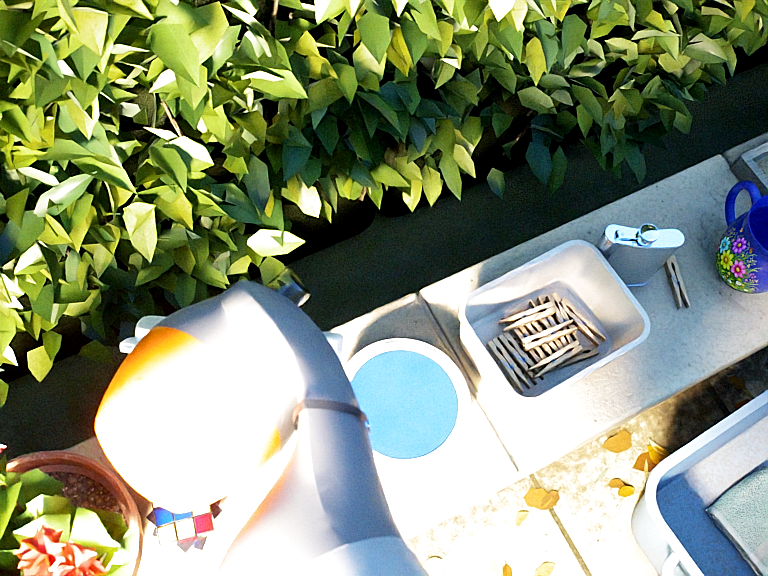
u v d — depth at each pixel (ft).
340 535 1.543
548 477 4.946
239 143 3.264
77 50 2.239
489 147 5.218
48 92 2.342
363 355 3.069
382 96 3.394
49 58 2.021
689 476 4.984
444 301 3.401
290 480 1.629
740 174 3.741
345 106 3.492
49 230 2.913
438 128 3.945
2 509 1.908
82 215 2.955
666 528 4.152
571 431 3.208
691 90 4.461
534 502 4.861
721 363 3.383
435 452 2.936
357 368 3.046
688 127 4.377
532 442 3.177
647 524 4.436
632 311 3.174
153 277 3.391
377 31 2.954
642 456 5.028
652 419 5.155
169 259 3.501
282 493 1.609
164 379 1.772
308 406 1.716
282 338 1.818
